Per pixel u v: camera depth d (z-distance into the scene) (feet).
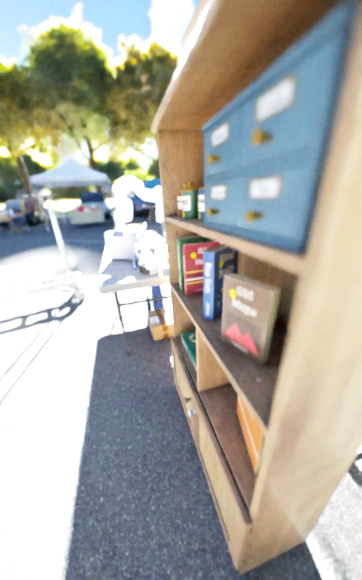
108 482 3.017
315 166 0.700
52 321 7.300
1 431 3.803
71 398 4.359
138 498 2.835
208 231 1.522
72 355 5.596
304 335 0.801
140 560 2.347
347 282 0.742
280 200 0.871
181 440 3.478
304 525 2.078
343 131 0.541
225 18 0.950
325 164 0.706
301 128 0.723
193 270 2.765
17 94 63.163
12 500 2.896
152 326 5.778
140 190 5.015
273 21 0.985
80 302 8.568
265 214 0.975
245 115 0.993
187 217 2.302
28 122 66.595
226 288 1.713
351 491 2.771
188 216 2.292
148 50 62.271
